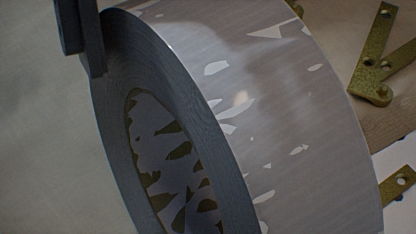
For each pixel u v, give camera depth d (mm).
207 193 483
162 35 392
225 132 374
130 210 502
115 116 471
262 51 390
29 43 563
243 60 387
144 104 459
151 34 398
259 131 377
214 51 388
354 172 390
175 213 476
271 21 399
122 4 422
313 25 593
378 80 574
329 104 388
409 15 606
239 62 386
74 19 430
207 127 384
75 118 540
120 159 487
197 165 485
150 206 476
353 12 602
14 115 537
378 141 555
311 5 601
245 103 379
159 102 420
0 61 554
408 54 587
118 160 490
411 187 543
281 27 398
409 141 559
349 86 566
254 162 375
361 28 597
